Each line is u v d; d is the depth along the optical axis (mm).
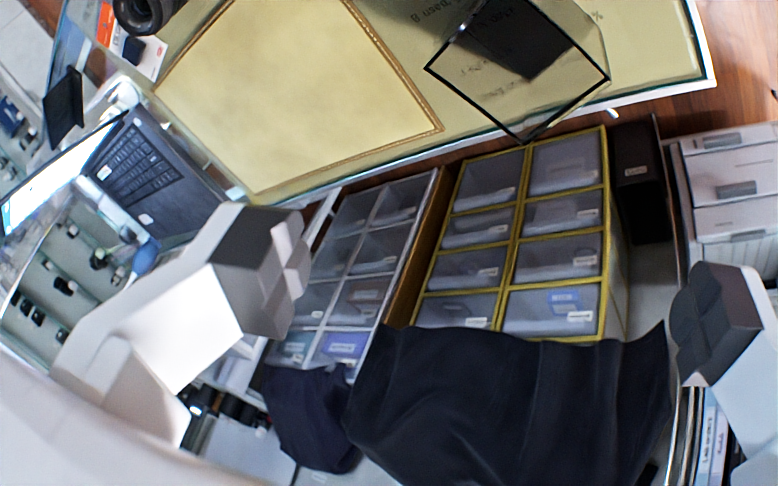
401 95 331
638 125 1130
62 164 406
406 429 999
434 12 264
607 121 1204
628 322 1123
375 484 1318
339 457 1326
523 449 755
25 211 480
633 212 1274
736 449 476
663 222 1171
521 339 907
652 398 639
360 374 1191
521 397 829
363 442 1052
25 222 981
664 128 1116
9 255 724
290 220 68
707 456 510
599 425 665
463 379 945
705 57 198
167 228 714
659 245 1192
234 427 1955
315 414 1313
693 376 55
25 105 1476
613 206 1095
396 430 1001
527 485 712
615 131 1186
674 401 876
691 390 618
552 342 804
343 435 1327
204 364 66
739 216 693
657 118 1101
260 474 1640
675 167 917
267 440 1740
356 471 1403
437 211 1580
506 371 885
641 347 732
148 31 275
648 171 1005
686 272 1067
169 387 61
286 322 71
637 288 1167
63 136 516
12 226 488
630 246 1273
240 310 66
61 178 505
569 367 782
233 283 62
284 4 284
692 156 874
